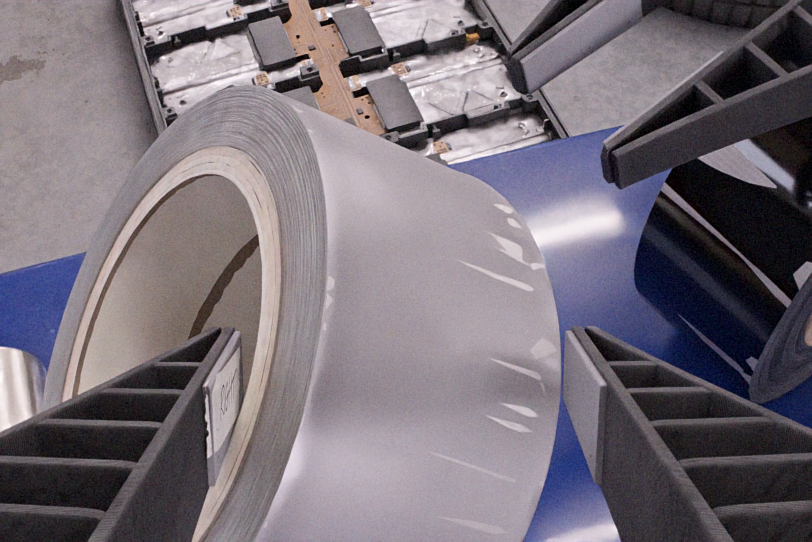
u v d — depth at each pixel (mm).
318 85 1580
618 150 229
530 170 427
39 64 1816
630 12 255
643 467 132
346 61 1586
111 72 1798
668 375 162
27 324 390
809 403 367
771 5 1760
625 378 166
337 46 1622
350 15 1643
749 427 137
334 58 1608
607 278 398
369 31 1622
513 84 253
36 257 1584
